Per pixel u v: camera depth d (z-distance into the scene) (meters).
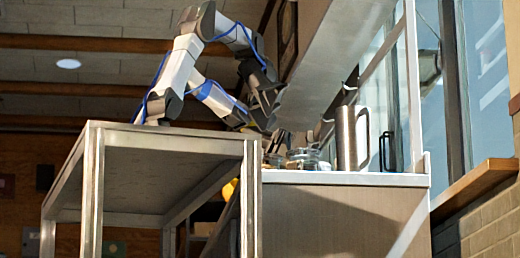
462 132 3.161
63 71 7.508
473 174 2.524
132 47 6.880
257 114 2.941
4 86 7.662
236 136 2.440
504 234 2.512
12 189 8.692
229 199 3.019
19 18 6.570
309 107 4.054
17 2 6.331
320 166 3.073
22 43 6.789
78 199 3.023
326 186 2.747
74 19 6.603
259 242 2.387
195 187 2.865
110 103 8.214
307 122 4.240
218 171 2.652
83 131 2.398
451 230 2.911
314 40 3.387
